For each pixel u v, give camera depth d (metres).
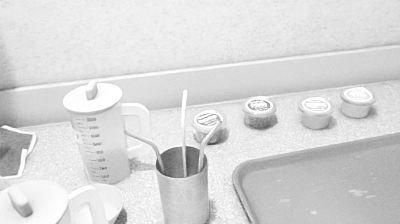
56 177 0.723
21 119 0.863
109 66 0.855
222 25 0.855
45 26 0.785
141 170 0.732
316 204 0.635
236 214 0.627
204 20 0.841
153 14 0.814
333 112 0.814
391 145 0.762
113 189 0.634
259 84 0.934
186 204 0.564
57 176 0.725
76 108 0.608
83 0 0.773
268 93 0.952
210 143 0.791
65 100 0.633
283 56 0.924
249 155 0.759
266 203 0.641
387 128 0.822
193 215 0.581
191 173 0.631
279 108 0.909
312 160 0.730
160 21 0.824
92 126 0.620
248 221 0.613
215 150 0.777
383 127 0.826
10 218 0.409
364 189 0.661
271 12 0.861
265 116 0.809
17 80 0.832
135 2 0.794
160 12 0.814
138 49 0.847
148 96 0.894
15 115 0.856
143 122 0.667
